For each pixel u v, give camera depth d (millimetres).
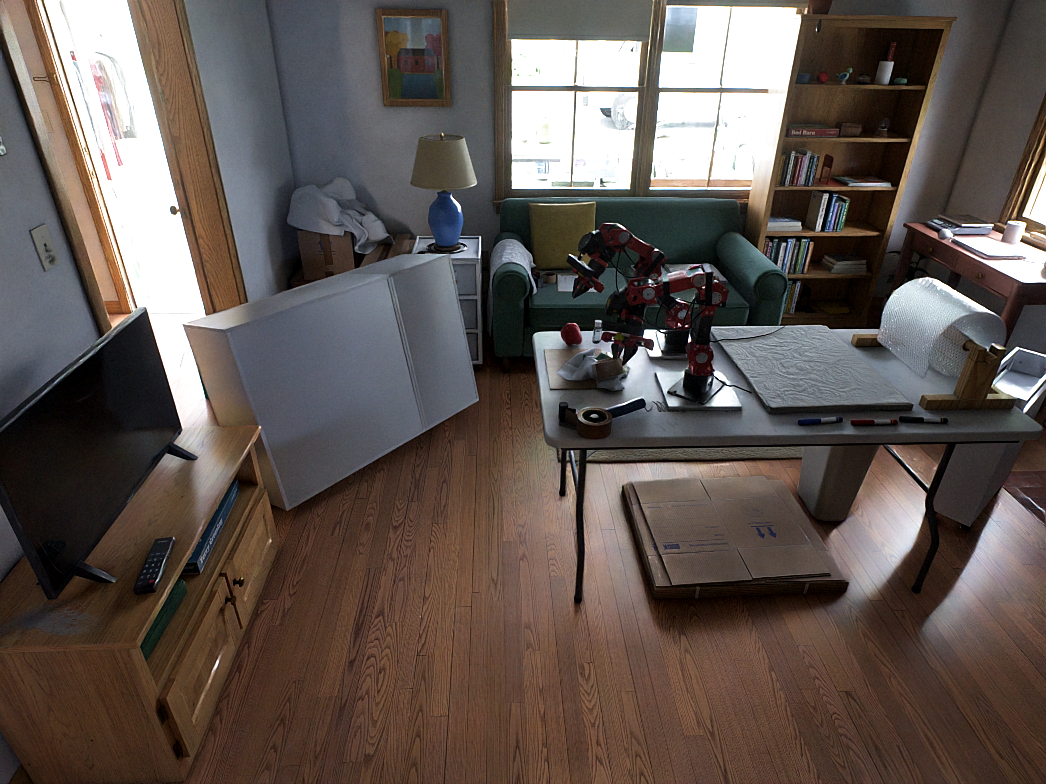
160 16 2609
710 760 1841
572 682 2051
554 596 2355
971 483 2559
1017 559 2552
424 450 3136
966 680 2077
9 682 1541
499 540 2603
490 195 4234
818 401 2064
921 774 1815
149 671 1598
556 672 2081
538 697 2004
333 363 2706
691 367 2108
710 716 1957
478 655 2133
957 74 4010
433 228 3538
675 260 4231
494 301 3576
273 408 2526
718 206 4133
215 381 2570
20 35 3669
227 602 2002
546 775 1798
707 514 2657
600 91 3987
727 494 2772
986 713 1978
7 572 1676
